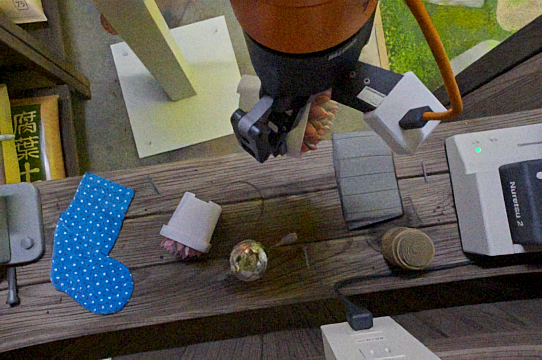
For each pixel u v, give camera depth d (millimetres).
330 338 359
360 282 613
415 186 631
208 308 586
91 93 1506
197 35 1507
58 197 633
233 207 630
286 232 627
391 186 615
